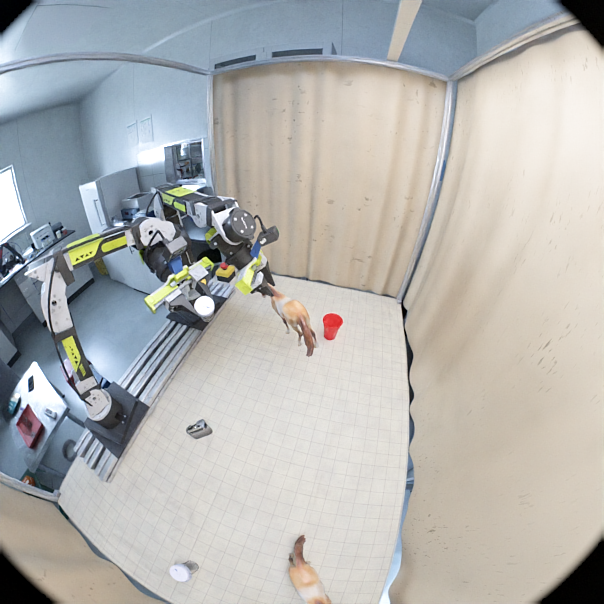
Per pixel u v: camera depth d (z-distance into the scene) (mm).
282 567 221
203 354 689
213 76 561
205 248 2073
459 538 128
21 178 1048
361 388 614
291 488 388
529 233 211
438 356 492
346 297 955
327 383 629
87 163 2051
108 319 1918
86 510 197
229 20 814
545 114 106
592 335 81
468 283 407
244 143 725
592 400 59
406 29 202
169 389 571
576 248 115
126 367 1505
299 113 612
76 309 1978
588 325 89
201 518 299
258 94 594
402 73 425
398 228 773
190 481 371
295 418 539
